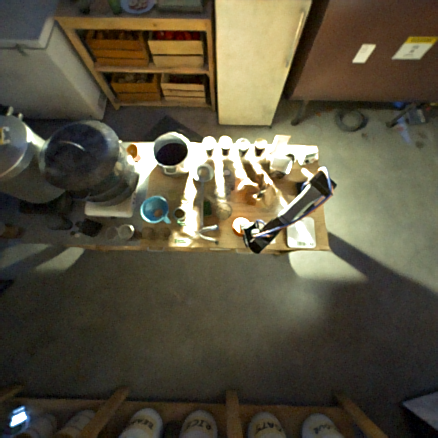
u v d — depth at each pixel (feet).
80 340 5.624
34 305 5.866
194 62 6.017
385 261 6.188
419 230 6.444
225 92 6.029
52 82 5.952
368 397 5.267
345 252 6.262
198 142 7.269
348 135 7.388
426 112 7.655
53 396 5.279
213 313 5.804
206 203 3.624
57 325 5.726
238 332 5.674
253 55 4.979
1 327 5.713
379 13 3.969
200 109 7.702
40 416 4.758
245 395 5.281
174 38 5.727
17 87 6.148
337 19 4.070
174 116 7.618
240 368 5.442
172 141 3.750
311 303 5.873
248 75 5.489
